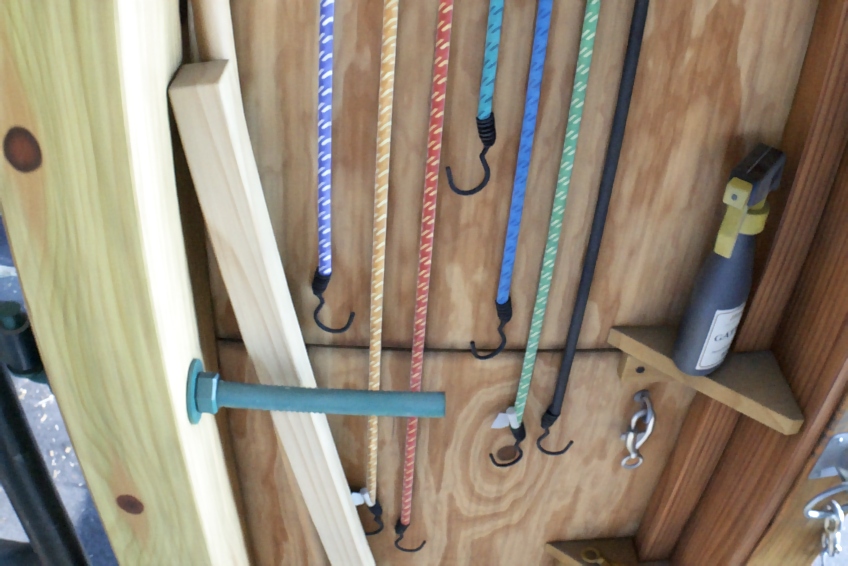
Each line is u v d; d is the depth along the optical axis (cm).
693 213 64.6
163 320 48.7
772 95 60.0
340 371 69.9
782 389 62.8
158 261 47.7
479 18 55.6
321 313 66.6
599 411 74.9
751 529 65.9
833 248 59.1
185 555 61.0
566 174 60.3
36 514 64.0
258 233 53.7
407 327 67.9
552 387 72.7
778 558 68.7
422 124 59.1
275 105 57.5
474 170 61.1
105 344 48.8
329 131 57.5
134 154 42.7
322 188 59.4
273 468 76.2
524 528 83.9
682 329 64.0
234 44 55.2
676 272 67.3
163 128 48.4
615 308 68.7
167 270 49.9
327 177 59.1
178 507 57.5
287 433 63.1
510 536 84.5
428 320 67.7
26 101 40.6
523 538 84.9
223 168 51.1
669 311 69.4
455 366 70.5
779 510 64.7
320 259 62.6
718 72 58.8
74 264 45.7
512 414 72.1
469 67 57.3
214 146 50.3
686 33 57.2
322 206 60.2
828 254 59.8
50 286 46.4
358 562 73.4
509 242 62.9
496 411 73.7
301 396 56.7
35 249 45.1
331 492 67.3
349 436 74.2
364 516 80.9
